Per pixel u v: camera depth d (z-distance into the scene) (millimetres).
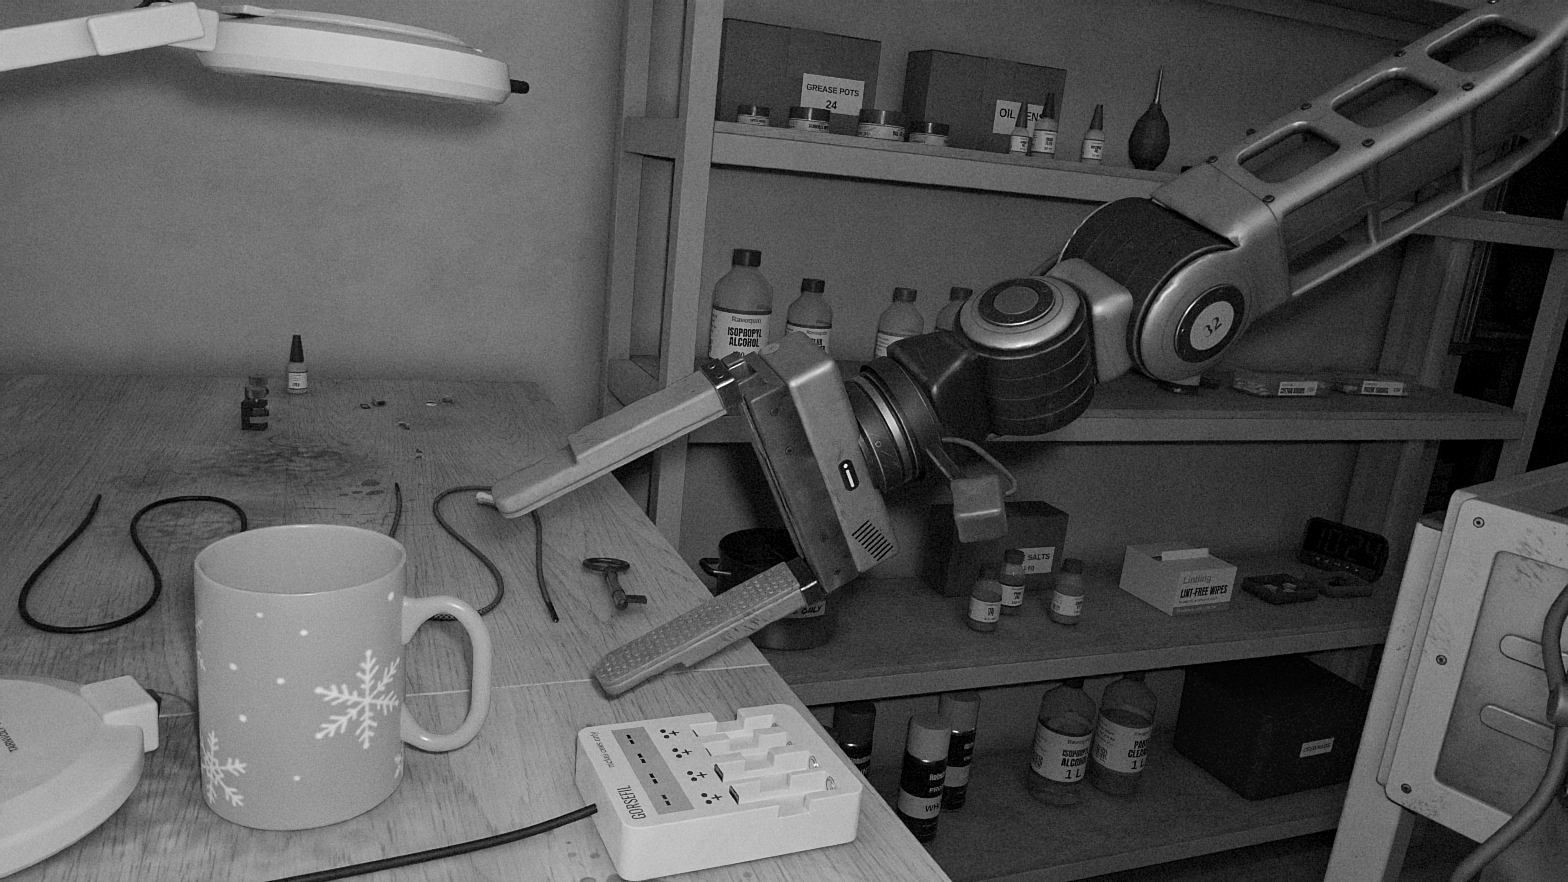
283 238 1377
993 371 584
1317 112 613
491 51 1409
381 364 1461
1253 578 1965
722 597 623
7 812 477
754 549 1663
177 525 886
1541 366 1858
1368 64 1950
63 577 771
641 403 552
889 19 1596
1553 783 394
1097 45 1735
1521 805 547
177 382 1326
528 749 619
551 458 546
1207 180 613
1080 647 1641
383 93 642
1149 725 1911
